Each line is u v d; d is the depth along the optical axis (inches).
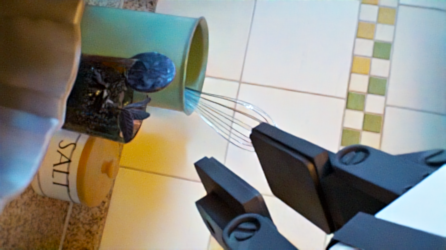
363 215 3.61
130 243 23.60
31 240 20.43
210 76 25.02
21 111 13.84
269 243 4.17
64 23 13.70
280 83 24.44
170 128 24.64
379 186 4.30
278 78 24.52
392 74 23.85
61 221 23.12
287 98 24.22
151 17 19.84
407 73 23.77
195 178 23.92
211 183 5.65
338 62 24.31
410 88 23.59
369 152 4.90
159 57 17.21
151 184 24.12
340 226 5.42
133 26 19.42
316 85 24.19
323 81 24.19
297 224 22.83
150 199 23.95
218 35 25.44
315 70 24.37
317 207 5.41
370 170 4.57
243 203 4.73
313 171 5.10
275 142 5.74
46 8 13.74
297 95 24.19
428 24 24.18
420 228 3.21
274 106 24.21
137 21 19.59
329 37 24.66
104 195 21.23
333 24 24.79
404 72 23.79
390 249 3.10
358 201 4.91
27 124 13.43
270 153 5.92
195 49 22.79
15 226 18.92
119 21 19.63
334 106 23.84
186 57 18.60
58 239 23.13
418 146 22.93
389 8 24.59
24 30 13.93
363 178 4.50
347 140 23.38
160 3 26.27
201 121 24.52
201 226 23.36
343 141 23.39
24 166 12.86
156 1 26.16
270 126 6.09
